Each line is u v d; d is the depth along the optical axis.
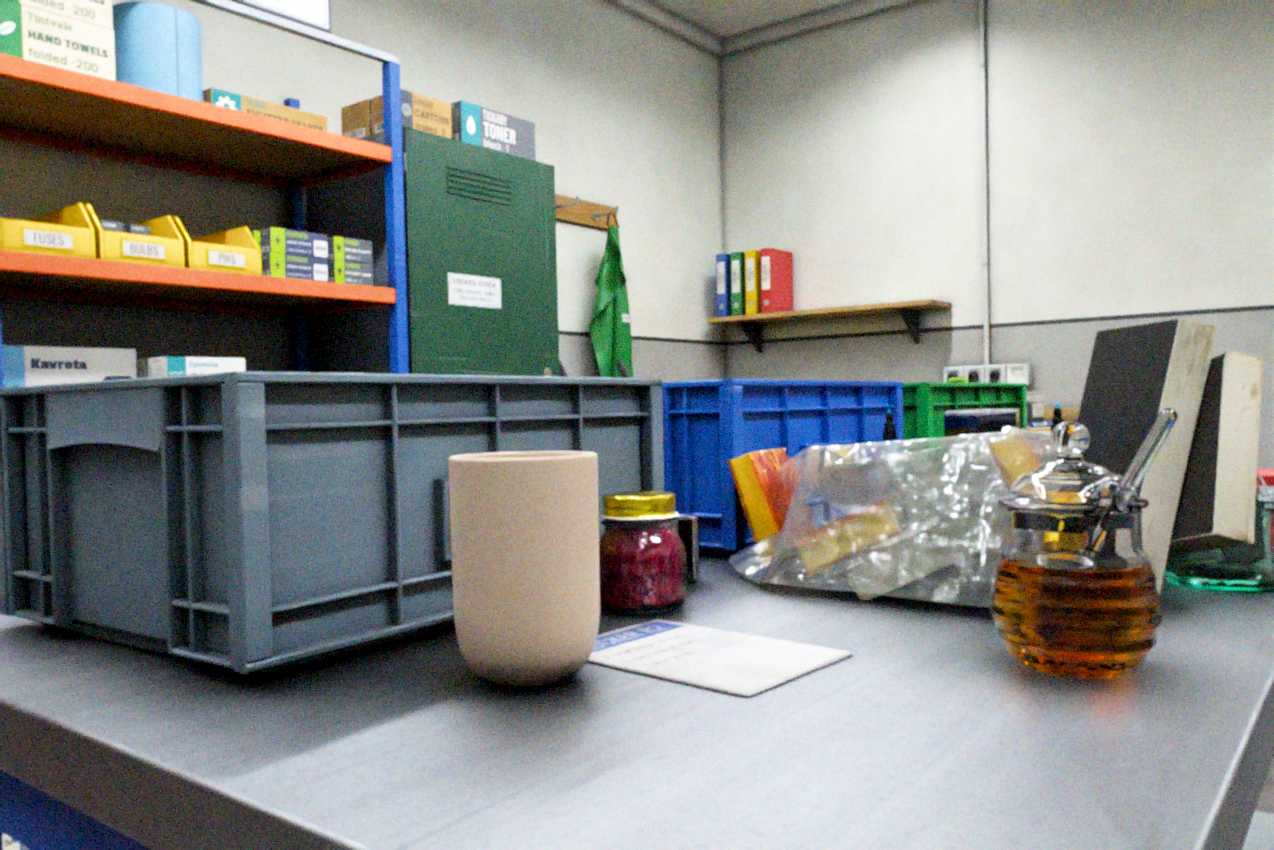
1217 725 0.434
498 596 0.494
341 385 0.582
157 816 0.417
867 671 0.534
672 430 0.971
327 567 0.573
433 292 2.801
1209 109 3.615
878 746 0.418
